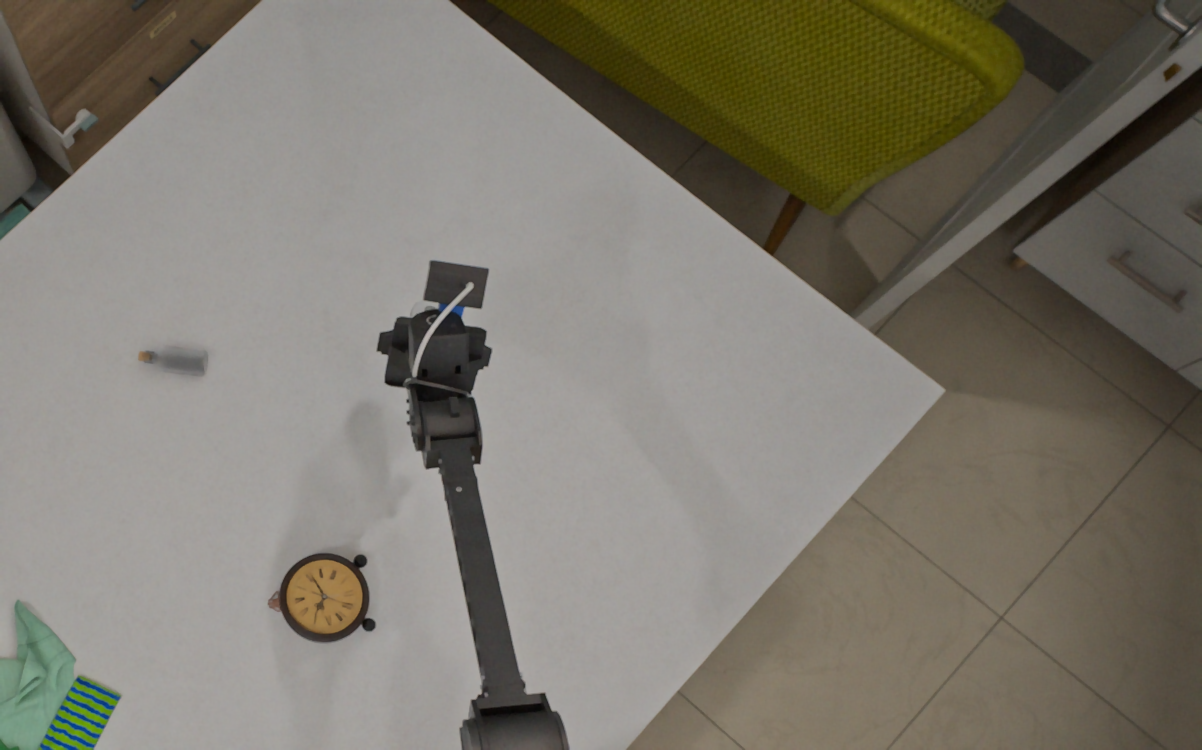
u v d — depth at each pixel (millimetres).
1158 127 2052
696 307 1586
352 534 1514
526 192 1629
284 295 1595
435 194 1629
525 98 1664
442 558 1505
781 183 2168
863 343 1572
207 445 1544
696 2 1858
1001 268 2439
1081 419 2360
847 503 2322
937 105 1711
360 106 1662
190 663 1474
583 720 1455
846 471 1530
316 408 1555
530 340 1577
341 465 1536
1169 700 2228
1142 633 2258
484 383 1562
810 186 2114
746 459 1535
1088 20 2573
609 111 2533
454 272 1157
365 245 1612
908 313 2417
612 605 1489
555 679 1467
